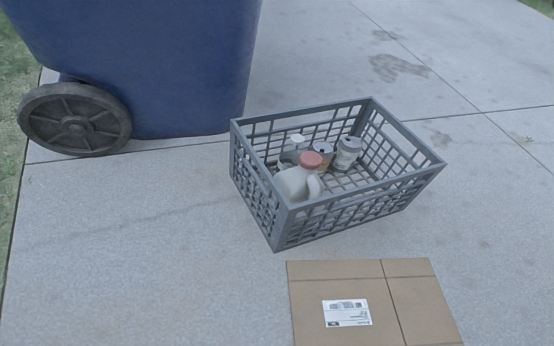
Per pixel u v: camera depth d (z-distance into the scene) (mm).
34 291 641
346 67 1403
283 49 1443
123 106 805
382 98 1272
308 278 726
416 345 655
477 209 938
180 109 878
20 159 861
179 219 795
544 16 2313
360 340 649
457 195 967
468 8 2182
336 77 1336
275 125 1079
